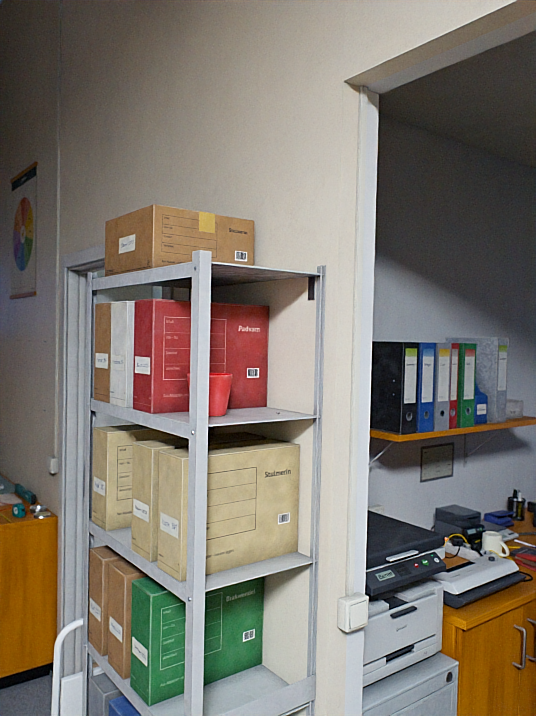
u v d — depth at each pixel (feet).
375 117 4.812
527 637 6.865
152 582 4.955
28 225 11.156
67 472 9.586
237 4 5.721
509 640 6.642
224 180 5.908
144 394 4.770
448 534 8.325
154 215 4.783
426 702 5.694
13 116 12.020
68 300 9.486
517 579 6.783
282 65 5.179
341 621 4.732
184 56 6.532
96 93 8.539
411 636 5.779
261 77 5.420
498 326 9.684
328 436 4.727
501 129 8.343
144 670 4.802
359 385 4.771
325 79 4.747
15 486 11.252
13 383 12.068
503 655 6.582
